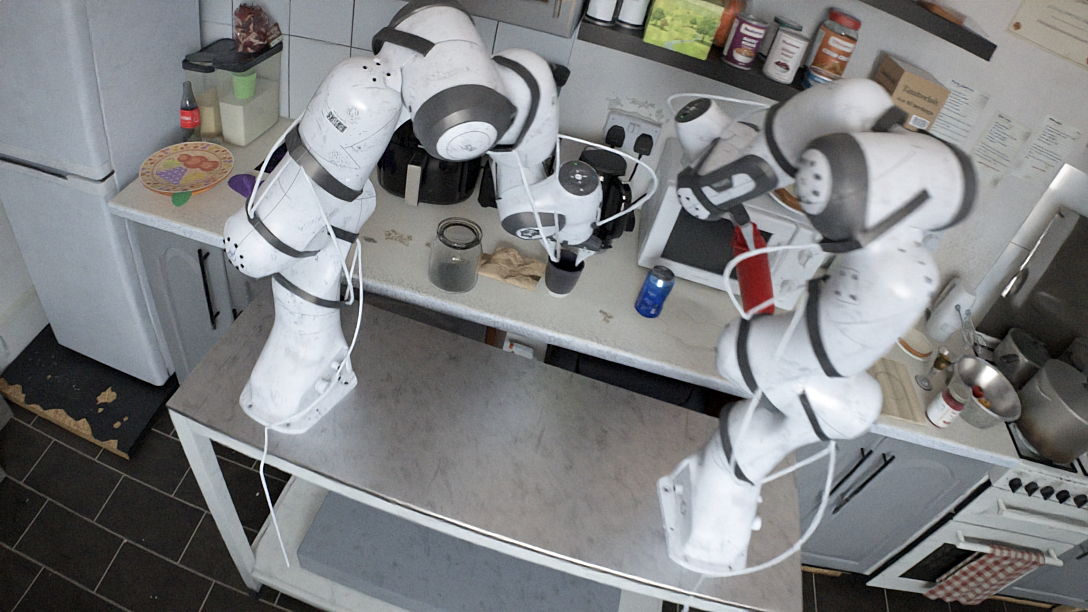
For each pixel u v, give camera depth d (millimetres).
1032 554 1509
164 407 1918
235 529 1261
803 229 1376
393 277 1337
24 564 1386
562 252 1388
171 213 1340
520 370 1168
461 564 1468
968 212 561
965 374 1474
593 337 1327
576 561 897
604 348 1315
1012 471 1351
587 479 1013
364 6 1507
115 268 1551
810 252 1396
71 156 1307
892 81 1226
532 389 1138
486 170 1540
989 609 1931
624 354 1315
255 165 1556
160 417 1899
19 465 1596
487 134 632
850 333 619
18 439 1659
